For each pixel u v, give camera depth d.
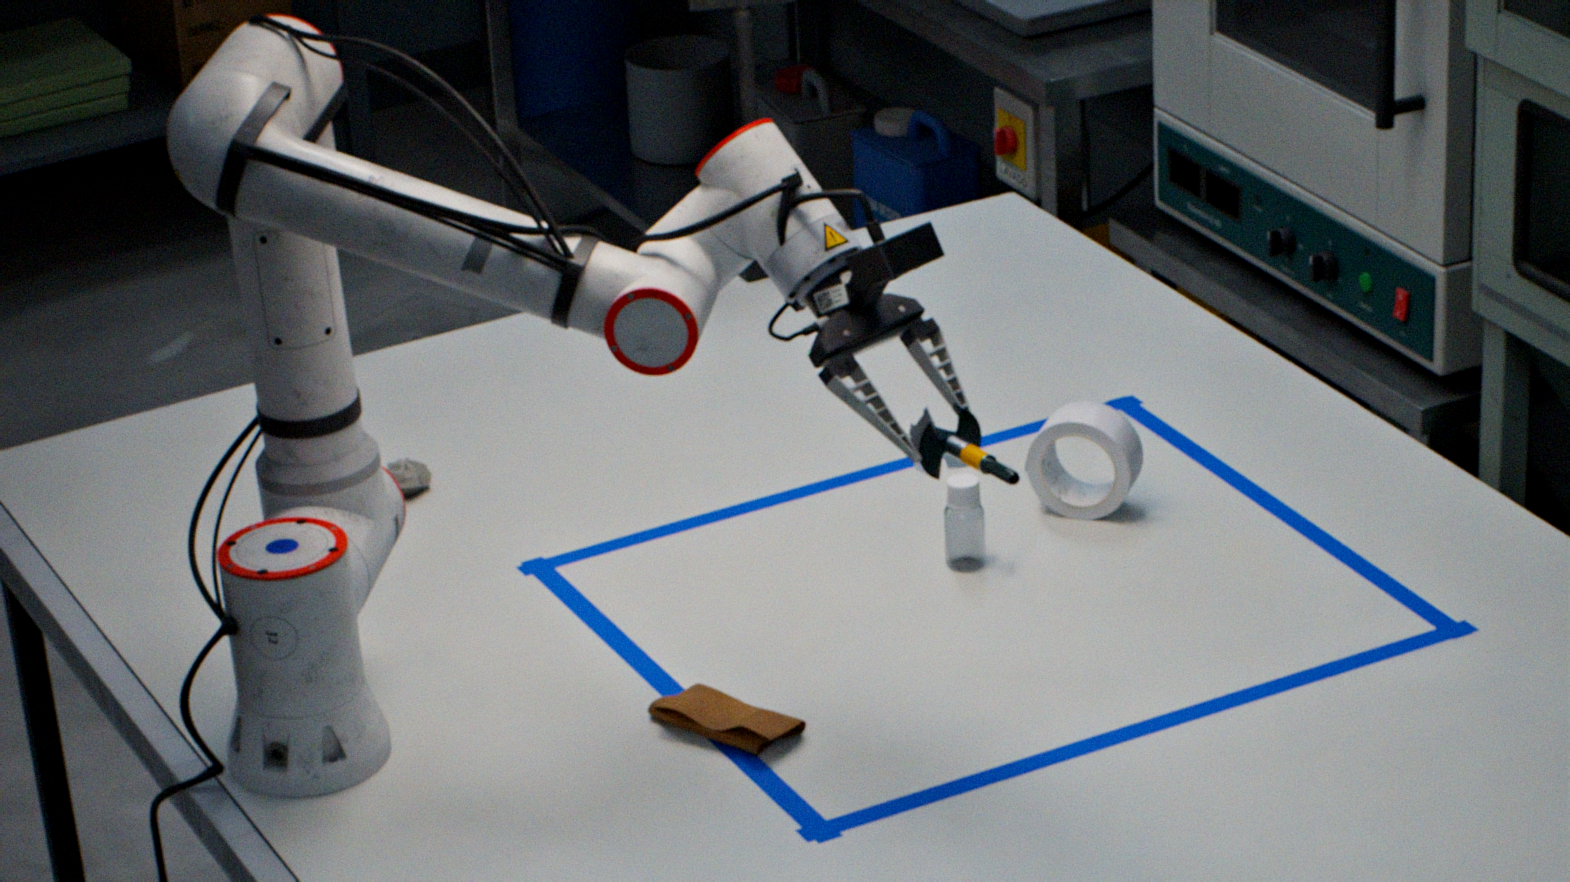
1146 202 5.918
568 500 3.829
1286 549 3.695
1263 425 3.936
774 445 3.924
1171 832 3.253
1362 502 3.779
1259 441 3.903
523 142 6.483
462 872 3.227
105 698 3.557
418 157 6.992
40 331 6.365
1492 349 4.146
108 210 6.831
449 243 3.082
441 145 7.041
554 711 3.460
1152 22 4.854
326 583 3.268
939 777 3.341
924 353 3.183
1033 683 3.480
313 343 3.297
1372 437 3.906
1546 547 3.688
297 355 3.297
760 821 3.286
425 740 3.421
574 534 3.764
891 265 3.073
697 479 3.861
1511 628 3.549
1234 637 3.546
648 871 3.221
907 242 3.089
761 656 3.538
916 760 3.367
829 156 5.854
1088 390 4.019
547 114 6.542
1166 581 3.644
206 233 6.712
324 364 3.312
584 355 4.134
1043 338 4.137
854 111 5.835
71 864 4.212
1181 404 3.984
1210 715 3.422
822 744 3.396
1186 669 3.496
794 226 3.136
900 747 3.387
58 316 6.417
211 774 3.360
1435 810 3.273
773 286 4.281
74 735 5.164
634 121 6.306
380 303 6.406
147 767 3.481
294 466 3.354
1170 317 4.178
